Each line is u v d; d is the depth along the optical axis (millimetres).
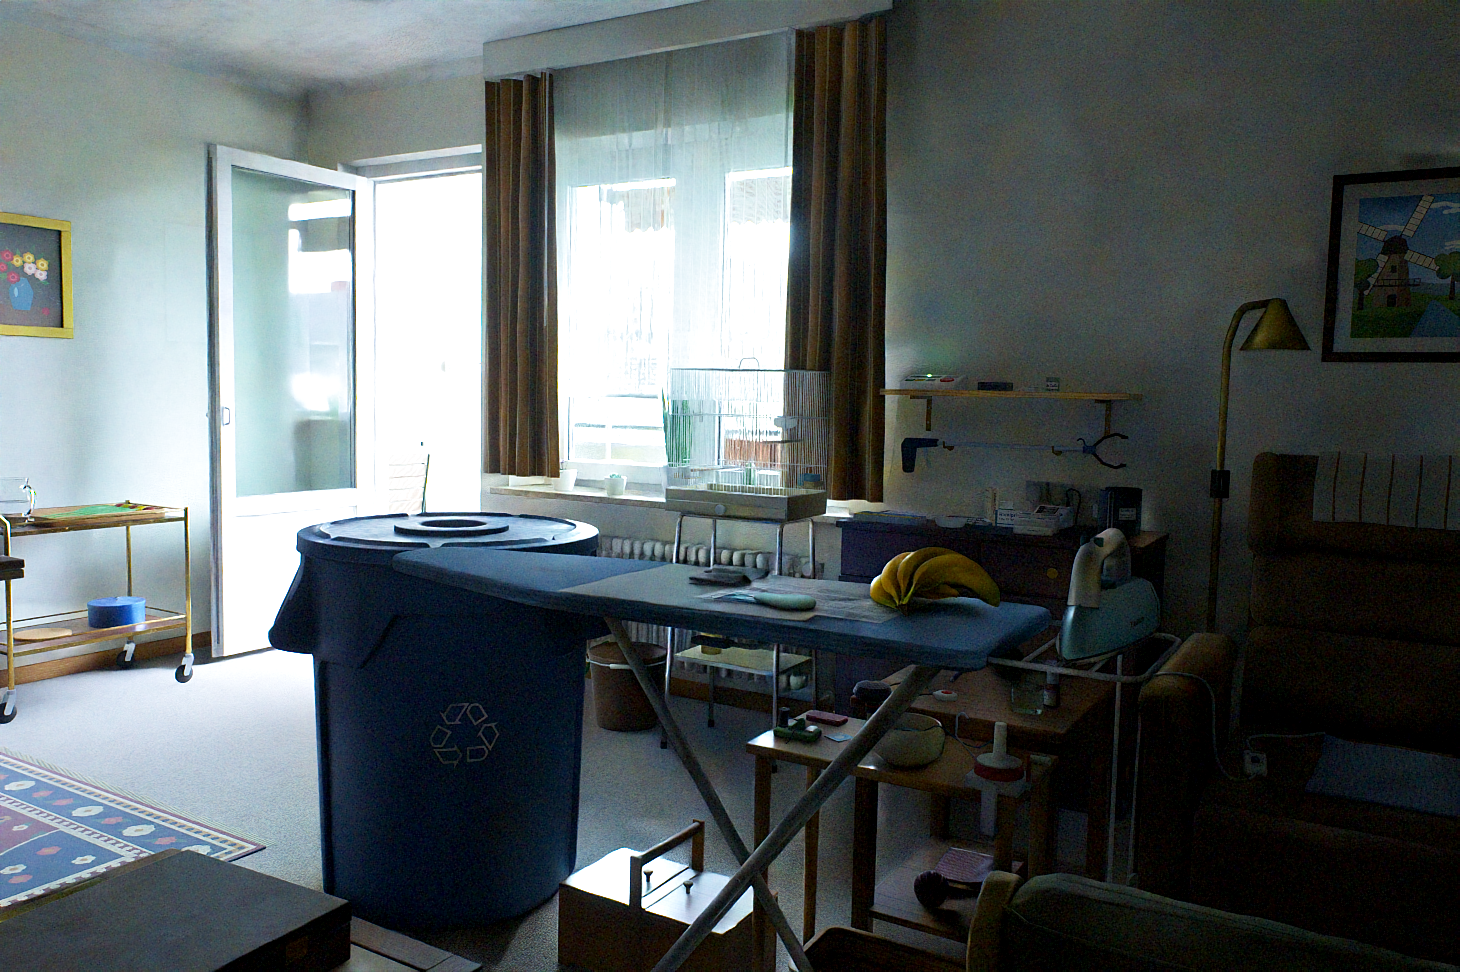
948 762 1937
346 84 5106
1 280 4171
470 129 4765
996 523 3420
